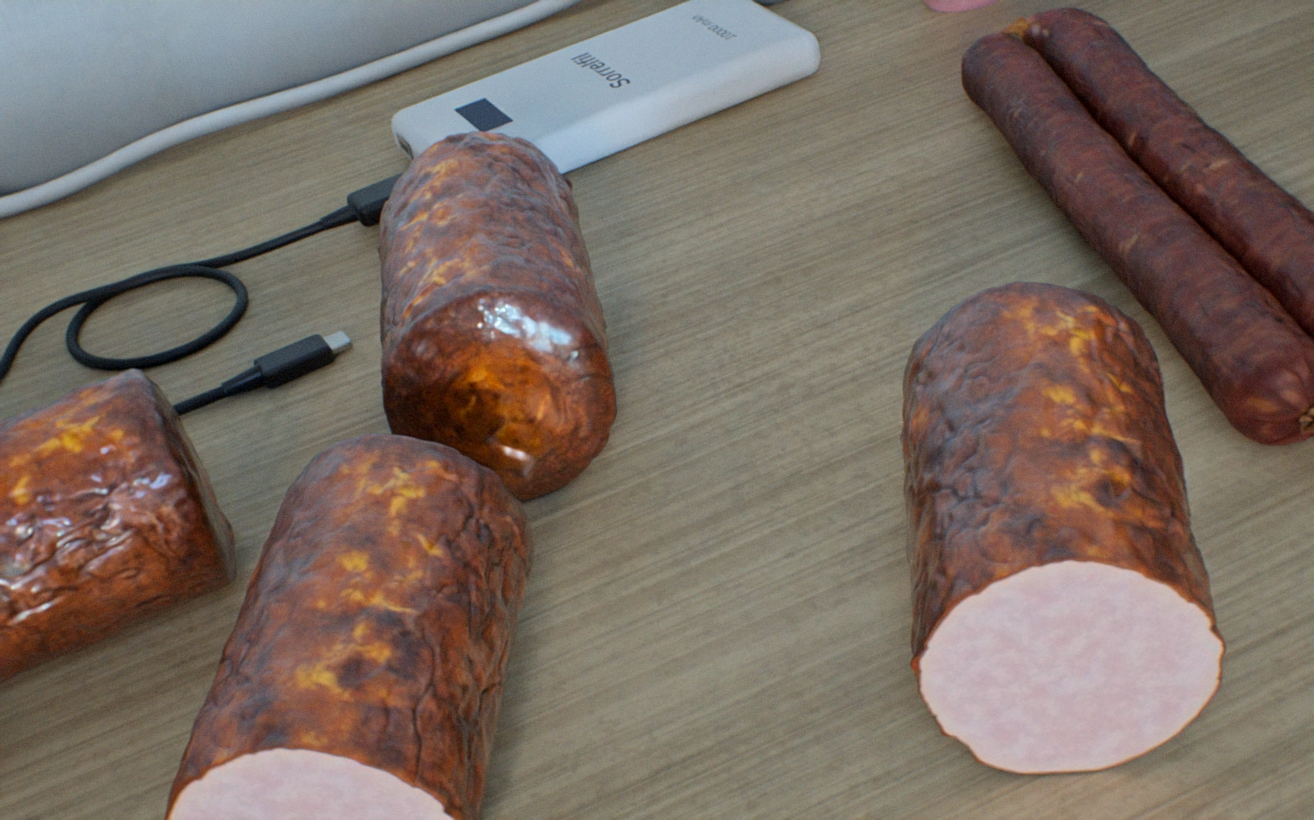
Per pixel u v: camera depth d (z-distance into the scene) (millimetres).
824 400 506
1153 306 490
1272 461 451
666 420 511
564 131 634
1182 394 479
